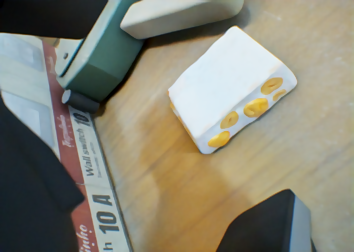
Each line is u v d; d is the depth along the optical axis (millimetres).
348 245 86
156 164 155
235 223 78
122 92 205
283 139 109
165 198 143
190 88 127
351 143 93
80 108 201
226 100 111
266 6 135
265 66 104
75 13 90
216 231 117
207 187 127
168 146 153
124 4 175
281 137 110
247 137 121
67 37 97
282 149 108
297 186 100
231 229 76
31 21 81
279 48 123
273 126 114
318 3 117
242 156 120
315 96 106
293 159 104
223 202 119
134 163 169
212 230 119
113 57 188
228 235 73
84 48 186
